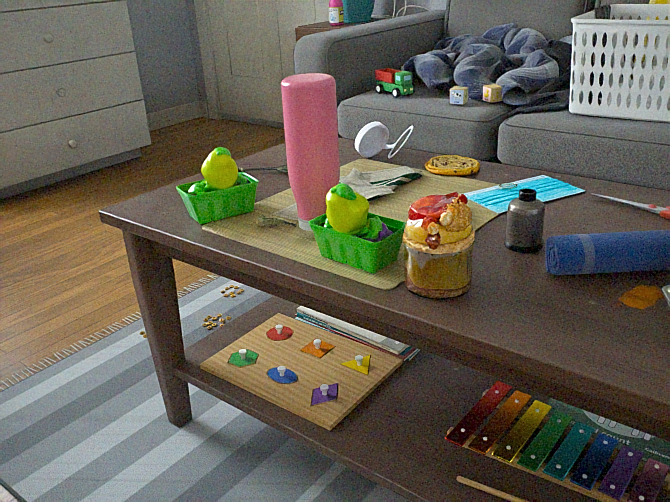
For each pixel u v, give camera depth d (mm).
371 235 789
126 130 2771
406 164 1204
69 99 2538
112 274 1870
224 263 892
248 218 990
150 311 1124
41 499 1090
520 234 833
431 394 1073
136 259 1086
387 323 738
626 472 867
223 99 3501
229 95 3461
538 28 2045
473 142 1640
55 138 2529
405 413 1033
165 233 959
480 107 1703
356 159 1248
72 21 2478
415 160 1224
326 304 852
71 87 2534
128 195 2490
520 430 949
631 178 1428
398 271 805
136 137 2818
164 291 1117
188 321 1597
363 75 1987
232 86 3422
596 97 1512
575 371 608
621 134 1431
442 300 739
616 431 966
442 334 692
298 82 806
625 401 585
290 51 3090
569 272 754
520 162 1579
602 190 1033
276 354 1183
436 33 2270
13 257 2012
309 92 805
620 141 1420
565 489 876
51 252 2033
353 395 1064
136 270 1099
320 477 1104
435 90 1926
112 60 2646
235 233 939
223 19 3284
